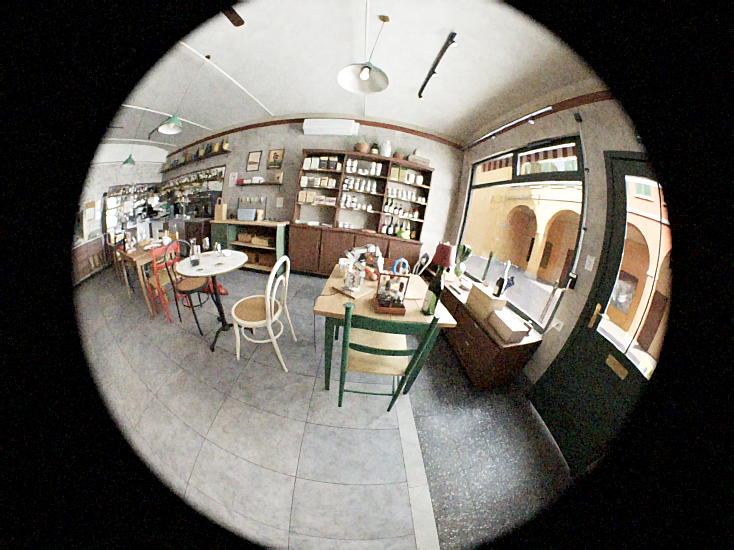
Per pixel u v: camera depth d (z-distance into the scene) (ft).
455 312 5.508
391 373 2.630
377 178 8.826
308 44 2.048
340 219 9.837
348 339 2.286
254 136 7.546
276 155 8.230
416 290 3.775
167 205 7.133
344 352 2.389
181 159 6.328
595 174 1.243
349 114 7.670
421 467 1.665
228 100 4.178
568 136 1.710
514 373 3.554
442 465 1.641
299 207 9.298
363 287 3.398
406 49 2.419
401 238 9.148
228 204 8.958
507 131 4.501
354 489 1.188
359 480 1.392
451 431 2.449
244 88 3.734
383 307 2.629
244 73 2.605
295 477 1.189
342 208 9.633
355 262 3.035
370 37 1.949
